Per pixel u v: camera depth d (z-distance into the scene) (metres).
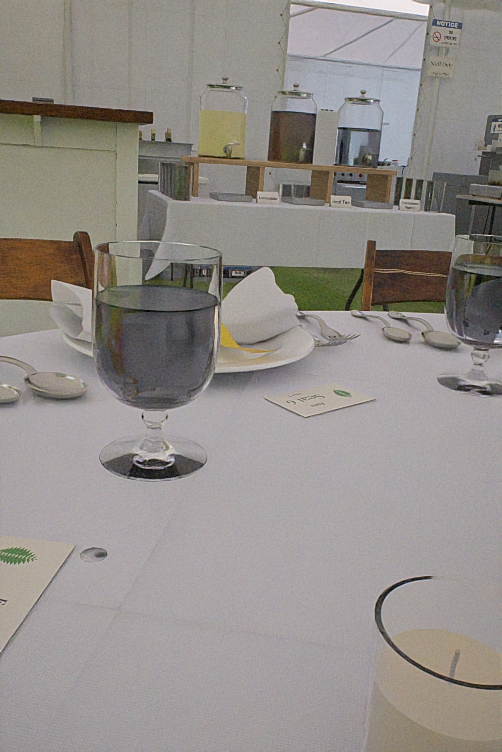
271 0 5.376
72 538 0.360
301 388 0.617
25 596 0.310
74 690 0.261
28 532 0.363
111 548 0.354
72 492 0.407
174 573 0.337
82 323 0.661
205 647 0.288
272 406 0.568
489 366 0.726
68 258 1.354
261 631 0.300
